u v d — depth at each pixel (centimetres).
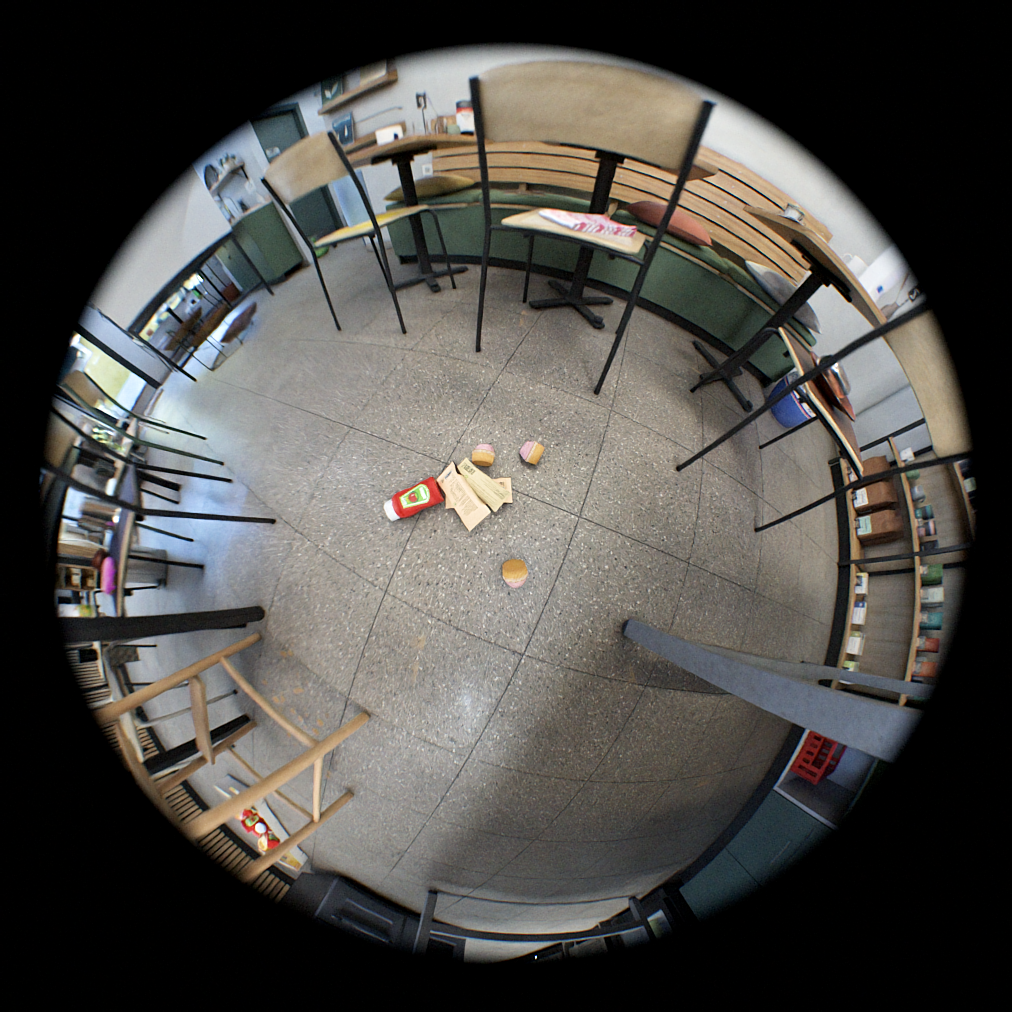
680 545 58.9
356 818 28.5
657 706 46.3
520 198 52.1
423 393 69.7
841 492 26.8
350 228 40.4
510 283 90.5
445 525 59.2
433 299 85.9
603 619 53.8
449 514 59.9
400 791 36.3
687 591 55.5
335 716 42.9
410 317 81.8
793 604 52.4
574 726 45.7
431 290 86.0
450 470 58.2
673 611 54.1
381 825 29.0
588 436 66.7
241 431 67.1
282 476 61.7
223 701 35.5
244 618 40.9
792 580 55.1
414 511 55.7
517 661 50.9
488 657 51.1
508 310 82.8
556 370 73.2
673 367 77.9
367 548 57.0
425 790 37.3
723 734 40.3
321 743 27.4
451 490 56.4
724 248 49.8
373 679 47.7
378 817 30.5
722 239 43.7
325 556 55.8
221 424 68.8
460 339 76.9
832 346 44.2
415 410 67.9
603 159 20.8
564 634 52.9
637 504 61.8
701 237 38.0
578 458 64.7
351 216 36.0
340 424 66.7
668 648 33.9
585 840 29.0
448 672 49.6
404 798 35.3
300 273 119.6
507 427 66.7
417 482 61.9
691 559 57.9
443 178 46.6
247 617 42.1
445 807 35.3
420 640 51.6
